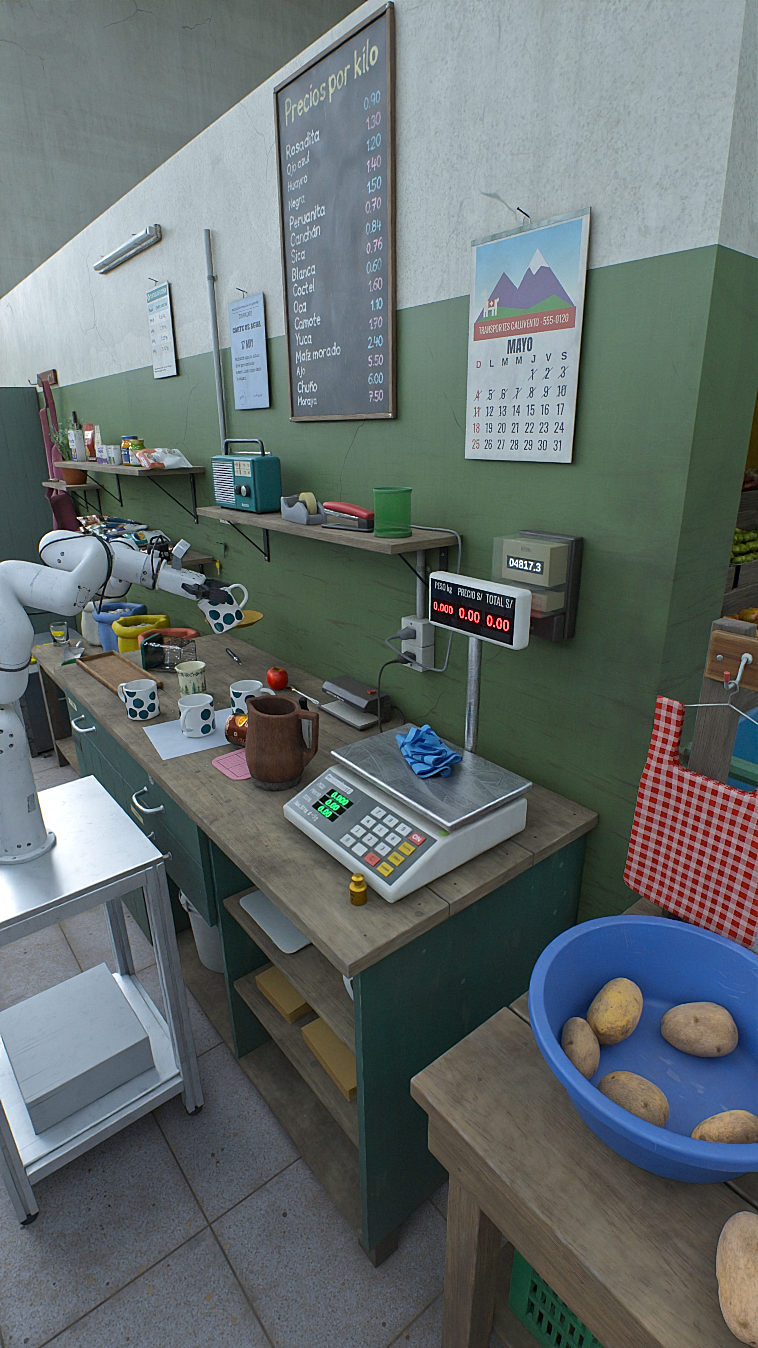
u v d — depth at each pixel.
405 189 1.311
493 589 1.143
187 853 1.472
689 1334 0.591
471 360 1.269
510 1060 0.872
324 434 1.716
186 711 1.580
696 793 0.962
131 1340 1.174
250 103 1.639
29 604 1.260
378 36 1.258
